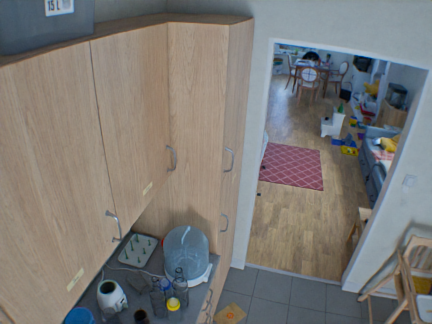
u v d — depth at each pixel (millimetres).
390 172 1945
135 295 1451
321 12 1522
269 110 6328
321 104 6906
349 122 5958
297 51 8865
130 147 1049
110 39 801
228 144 1484
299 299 2468
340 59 8044
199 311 1398
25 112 567
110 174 951
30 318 653
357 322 2252
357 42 1546
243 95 1655
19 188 586
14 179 568
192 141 1381
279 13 1591
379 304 2394
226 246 2115
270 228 3243
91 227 889
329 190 3899
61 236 751
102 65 795
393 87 4741
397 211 2006
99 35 782
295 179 4083
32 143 603
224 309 2371
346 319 2283
